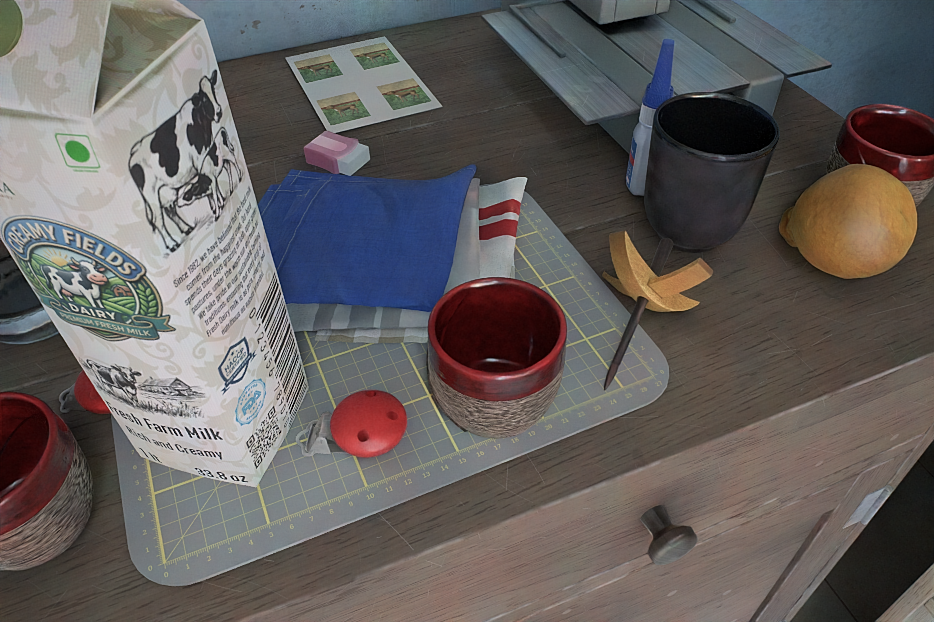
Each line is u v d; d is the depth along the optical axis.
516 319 0.395
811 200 0.441
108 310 0.269
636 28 0.608
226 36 0.677
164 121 0.236
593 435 0.386
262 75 0.666
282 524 0.350
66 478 0.323
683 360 0.421
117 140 0.220
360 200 0.501
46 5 0.208
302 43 0.710
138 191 0.233
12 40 0.207
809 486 0.543
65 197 0.231
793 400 0.399
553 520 0.371
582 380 0.409
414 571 0.350
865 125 0.509
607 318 0.442
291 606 0.327
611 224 0.508
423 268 0.449
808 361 0.419
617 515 0.437
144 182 0.234
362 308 0.433
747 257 0.482
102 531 0.351
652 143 0.447
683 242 0.468
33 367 0.425
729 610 0.740
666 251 0.431
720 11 0.621
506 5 0.683
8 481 0.363
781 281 0.465
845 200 0.422
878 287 0.460
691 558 0.550
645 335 0.432
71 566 0.338
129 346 0.284
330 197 0.512
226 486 0.365
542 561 0.441
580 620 0.548
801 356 0.421
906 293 0.456
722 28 0.607
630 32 0.603
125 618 0.321
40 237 0.248
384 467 0.372
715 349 0.426
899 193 0.422
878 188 0.418
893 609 0.789
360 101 0.625
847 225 0.420
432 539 0.346
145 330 0.275
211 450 0.337
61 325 0.293
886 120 0.506
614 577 0.511
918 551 1.146
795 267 0.474
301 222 0.492
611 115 0.513
